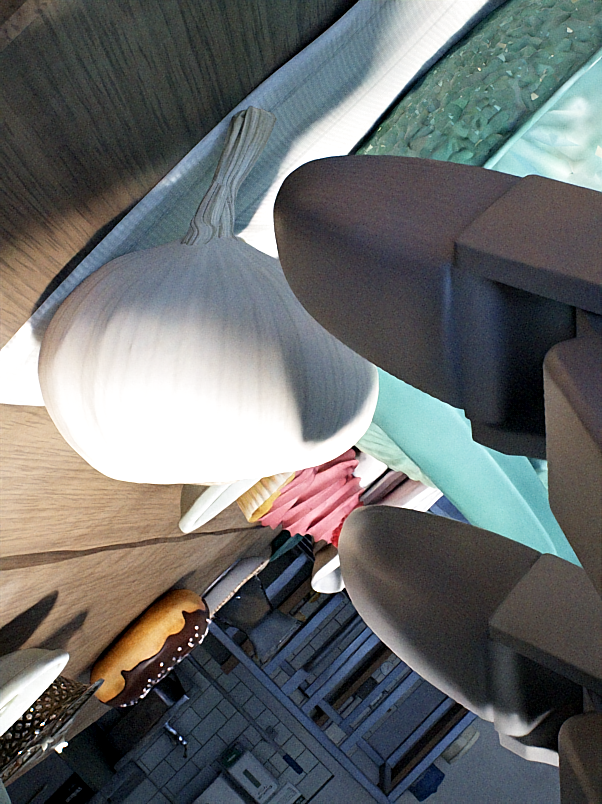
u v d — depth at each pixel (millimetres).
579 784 143
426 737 5227
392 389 292
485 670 162
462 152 287
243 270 214
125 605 770
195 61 196
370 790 3096
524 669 161
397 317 131
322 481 614
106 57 171
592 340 112
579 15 295
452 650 164
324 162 142
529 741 169
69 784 4770
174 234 253
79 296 216
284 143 265
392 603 170
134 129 198
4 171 173
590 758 144
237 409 201
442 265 124
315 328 211
